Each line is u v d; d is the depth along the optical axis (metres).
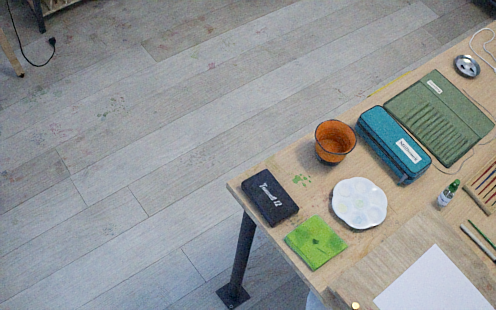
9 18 2.465
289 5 2.669
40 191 1.922
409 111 1.327
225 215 1.944
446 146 1.263
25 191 1.915
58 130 2.092
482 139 1.304
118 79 2.275
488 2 2.948
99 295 1.718
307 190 1.166
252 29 2.533
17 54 2.320
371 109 1.251
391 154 1.190
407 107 1.329
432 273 1.042
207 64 2.370
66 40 2.393
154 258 1.819
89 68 2.300
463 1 2.904
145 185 1.985
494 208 1.175
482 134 1.311
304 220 1.123
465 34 2.712
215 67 2.364
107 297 1.717
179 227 1.898
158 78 2.297
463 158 1.260
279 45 2.484
